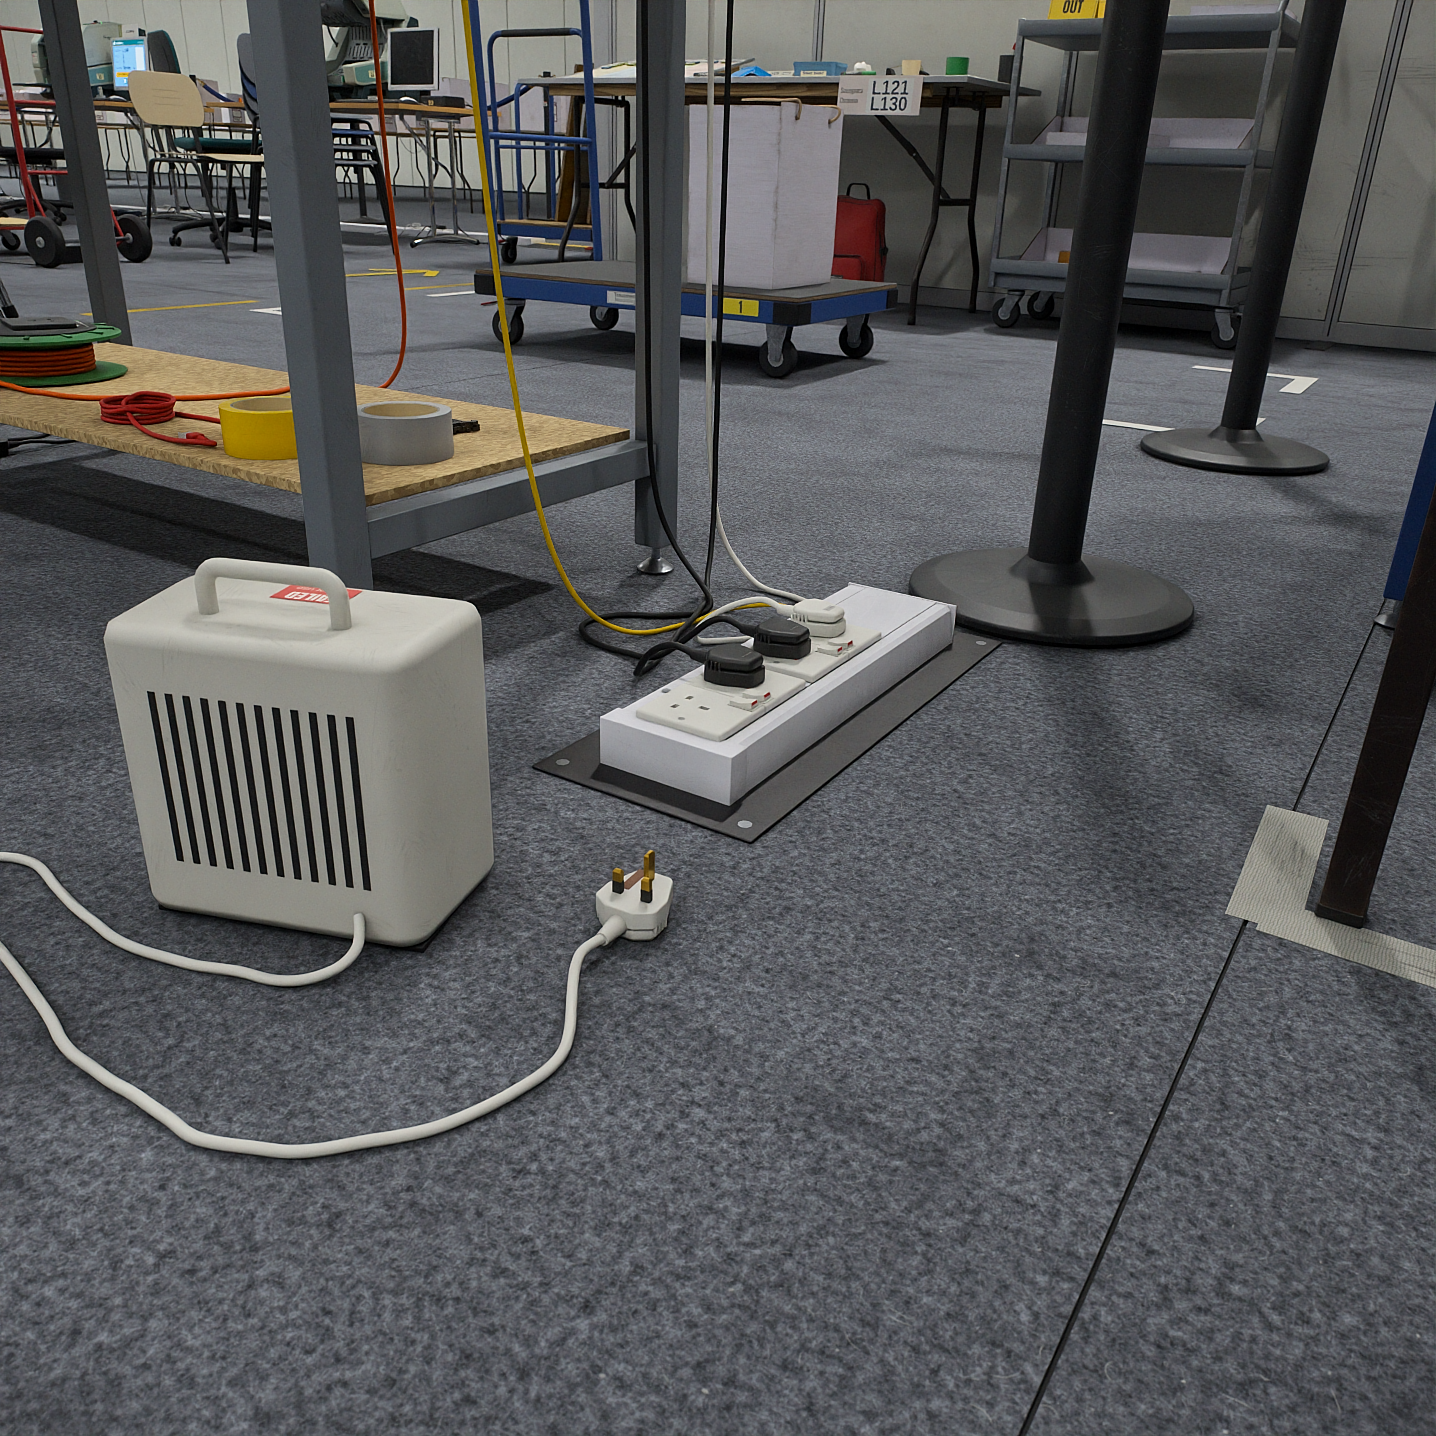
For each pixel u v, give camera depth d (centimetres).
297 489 118.4
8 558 150.6
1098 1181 62.8
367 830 74.5
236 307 398.5
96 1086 66.7
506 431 143.1
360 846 75.0
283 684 71.5
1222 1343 54.2
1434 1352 54.2
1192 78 407.6
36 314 365.2
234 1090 66.7
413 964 77.7
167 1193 60.0
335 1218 58.9
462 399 260.2
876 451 225.8
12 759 101.6
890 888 87.9
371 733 71.5
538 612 139.1
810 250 313.3
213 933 80.0
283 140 94.6
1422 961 81.7
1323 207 399.8
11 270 487.4
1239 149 358.5
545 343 344.6
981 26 437.6
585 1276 56.4
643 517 150.8
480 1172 61.9
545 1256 57.3
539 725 111.2
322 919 78.1
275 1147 62.1
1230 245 398.8
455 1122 64.4
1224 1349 54.0
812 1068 70.0
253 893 78.5
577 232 571.7
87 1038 70.2
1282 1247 59.3
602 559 158.5
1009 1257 58.2
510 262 604.4
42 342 156.8
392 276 519.7
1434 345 395.7
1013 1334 54.3
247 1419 49.5
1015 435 244.4
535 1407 50.4
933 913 85.1
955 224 466.0
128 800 95.9
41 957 77.1
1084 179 128.8
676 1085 68.3
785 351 296.8
